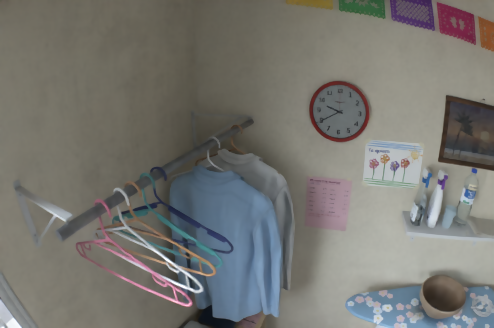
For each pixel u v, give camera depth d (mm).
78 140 727
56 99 622
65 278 683
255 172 1115
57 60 592
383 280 1288
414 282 1214
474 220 924
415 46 870
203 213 995
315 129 1176
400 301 1092
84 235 773
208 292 1209
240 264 1043
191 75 1267
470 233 864
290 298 1583
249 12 1093
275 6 1041
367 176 1150
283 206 1173
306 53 1072
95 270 816
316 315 1559
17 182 522
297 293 1546
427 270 1160
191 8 1155
